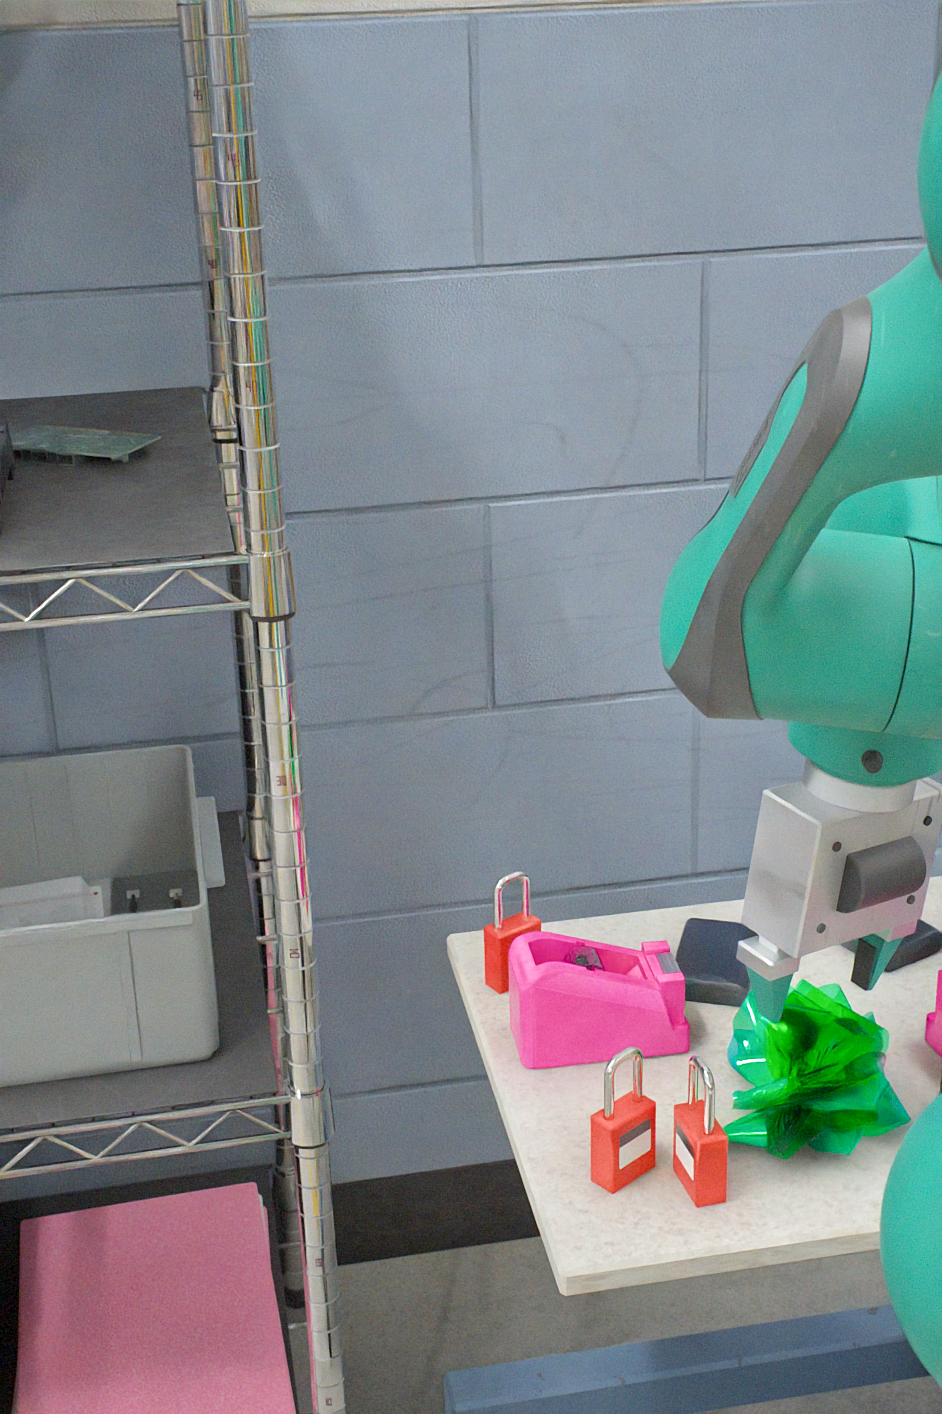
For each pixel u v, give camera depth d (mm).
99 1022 1276
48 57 1444
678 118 1550
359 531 1637
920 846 1053
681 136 1556
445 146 1524
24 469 1303
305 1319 1863
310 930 1228
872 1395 1747
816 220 1605
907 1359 1573
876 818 1018
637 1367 1538
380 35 1482
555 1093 1144
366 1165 1898
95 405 1472
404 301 1566
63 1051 1280
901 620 861
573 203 1561
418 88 1503
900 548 882
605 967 1197
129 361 1543
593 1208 1042
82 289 1515
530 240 1566
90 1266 1648
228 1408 1486
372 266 1550
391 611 1671
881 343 720
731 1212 1035
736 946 1267
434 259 1557
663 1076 1157
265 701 1158
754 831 1830
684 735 1775
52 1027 1271
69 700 1647
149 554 1118
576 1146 1094
